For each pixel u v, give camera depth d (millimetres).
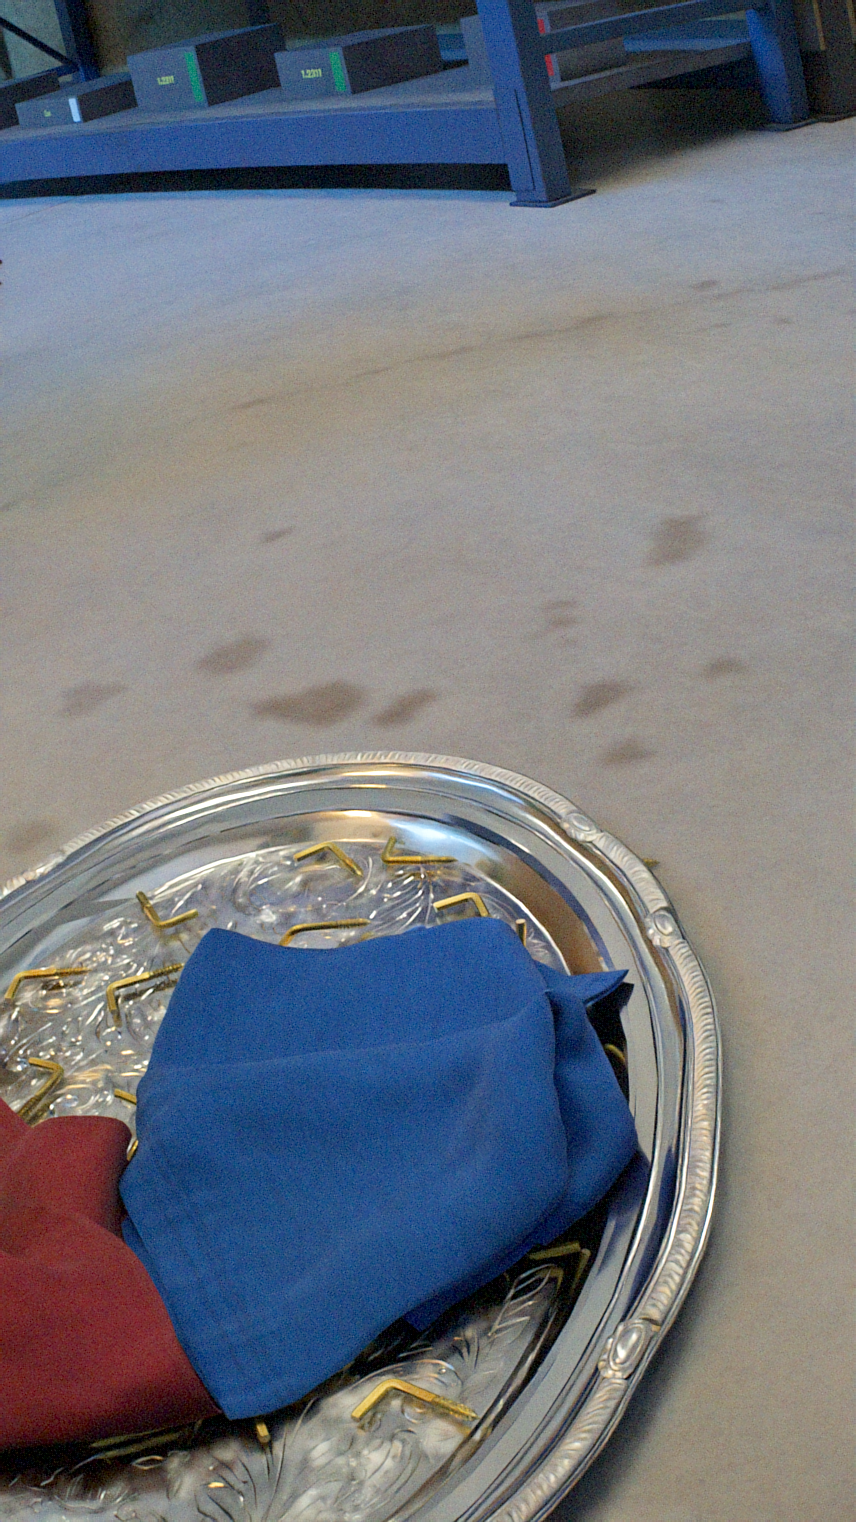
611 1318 448
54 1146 532
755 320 1246
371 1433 442
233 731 820
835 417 1034
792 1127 514
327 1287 475
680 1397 432
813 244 1427
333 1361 458
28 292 1925
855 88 1980
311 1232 504
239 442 1214
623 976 574
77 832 766
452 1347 464
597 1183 486
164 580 1009
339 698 828
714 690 761
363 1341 459
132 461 1231
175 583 1001
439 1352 463
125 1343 453
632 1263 464
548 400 1160
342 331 1434
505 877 659
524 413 1145
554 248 1566
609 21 1739
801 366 1132
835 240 1429
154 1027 625
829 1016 555
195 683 875
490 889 660
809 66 1964
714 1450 413
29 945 679
